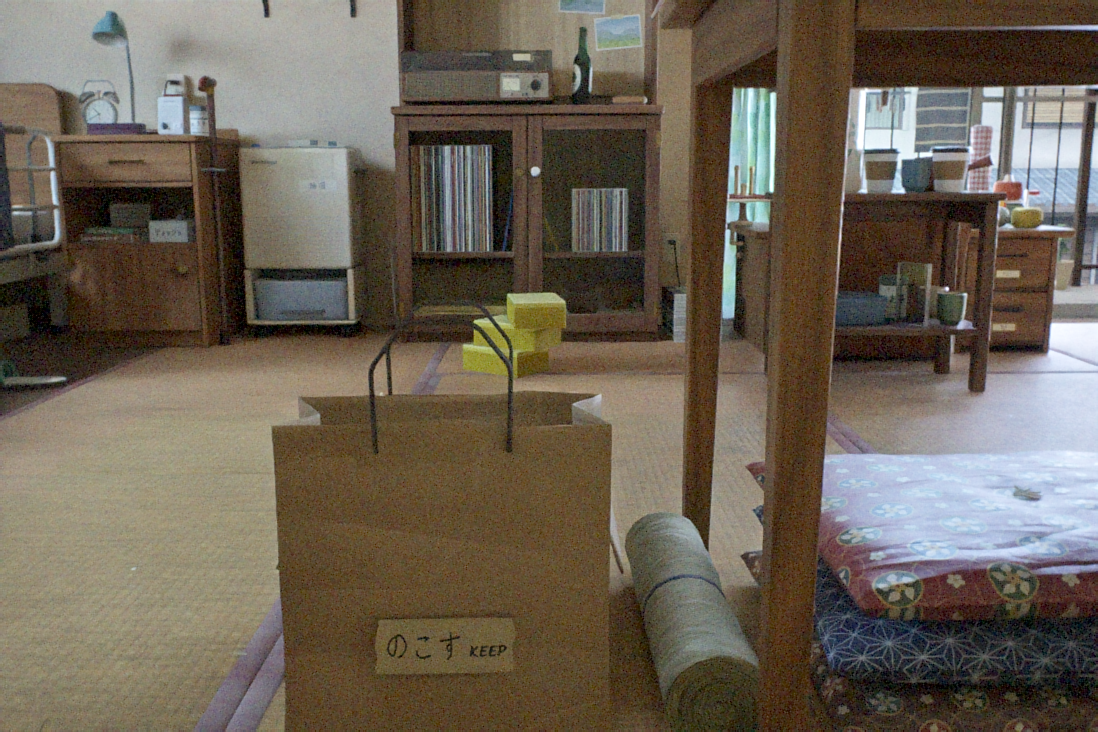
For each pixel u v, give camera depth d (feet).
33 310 11.395
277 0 10.829
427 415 2.844
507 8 10.717
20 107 10.814
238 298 10.925
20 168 9.667
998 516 3.224
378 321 11.441
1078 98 11.493
